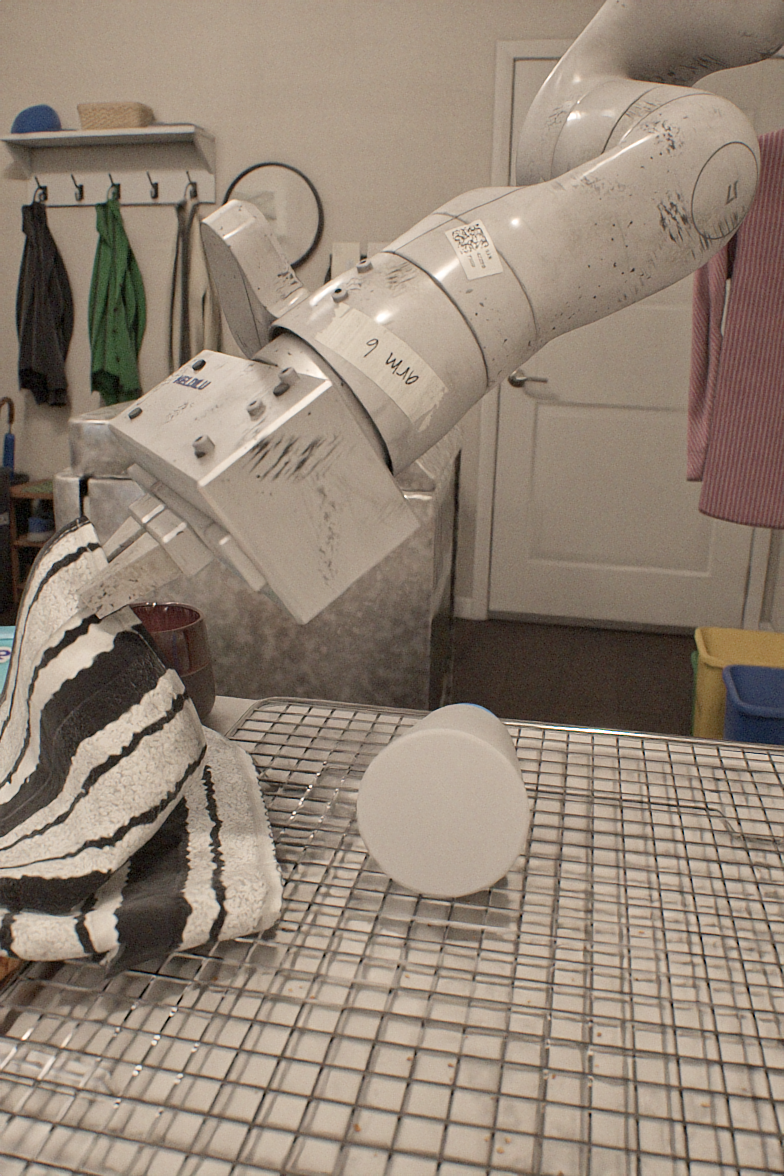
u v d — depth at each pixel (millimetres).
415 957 343
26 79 3610
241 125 3484
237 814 397
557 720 2833
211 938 312
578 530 3611
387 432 342
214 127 3507
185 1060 291
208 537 308
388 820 339
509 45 3205
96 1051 293
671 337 3356
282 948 347
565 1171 254
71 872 319
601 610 3670
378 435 347
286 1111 273
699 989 328
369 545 318
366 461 308
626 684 3128
